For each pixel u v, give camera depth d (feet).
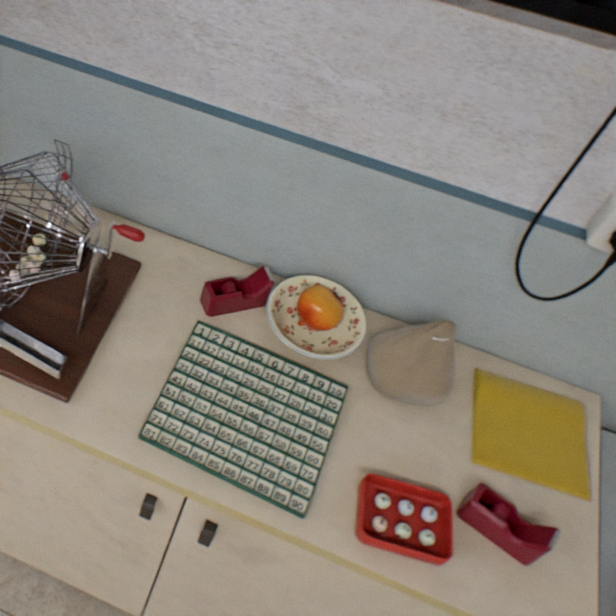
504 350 4.275
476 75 3.225
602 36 2.917
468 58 3.188
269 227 4.340
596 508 3.779
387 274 4.228
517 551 3.542
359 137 3.676
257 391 4.005
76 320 4.174
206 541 3.865
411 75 3.344
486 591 3.482
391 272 4.205
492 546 3.617
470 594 3.468
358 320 4.226
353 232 4.113
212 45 3.646
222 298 4.233
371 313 4.442
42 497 4.582
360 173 3.821
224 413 3.935
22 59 4.199
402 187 3.778
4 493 4.806
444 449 3.921
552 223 3.578
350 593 3.782
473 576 3.521
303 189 4.043
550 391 4.194
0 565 5.911
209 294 4.235
